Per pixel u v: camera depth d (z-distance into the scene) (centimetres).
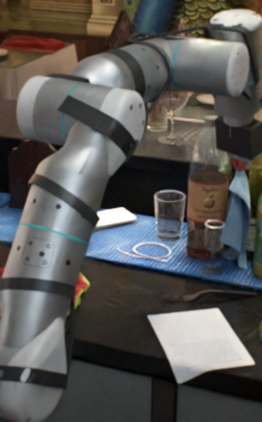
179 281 182.0
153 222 209.9
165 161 209.5
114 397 164.6
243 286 180.1
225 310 170.2
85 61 134.3
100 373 163.8
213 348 156.5
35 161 211.6
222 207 184.8
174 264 187.7
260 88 164.9
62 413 171.1
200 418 158.6
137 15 598.0
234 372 149.2
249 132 168.0
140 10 595.8
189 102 390.3
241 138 170.3
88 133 120.6
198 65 152.6
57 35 626.4
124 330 162.4
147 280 182.3
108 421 167.3
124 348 156.3
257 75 161.8
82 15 613.8
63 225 116.8
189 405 158.5
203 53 152.5
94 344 158.1
